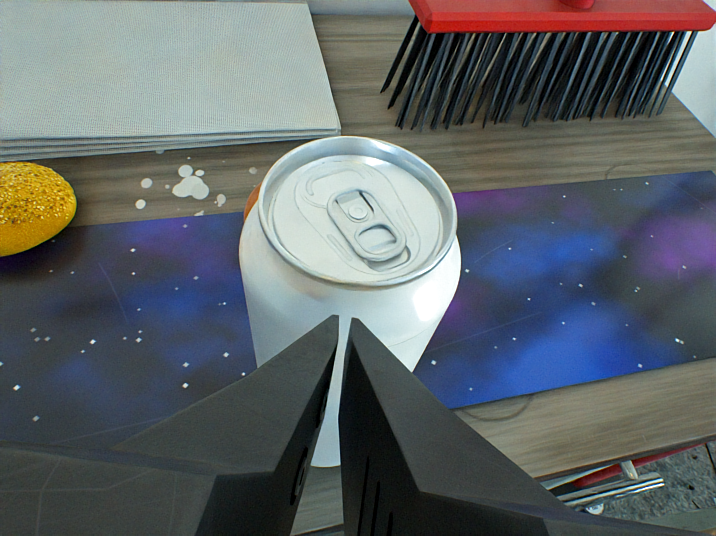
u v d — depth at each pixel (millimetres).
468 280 325
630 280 341
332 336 87
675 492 1089
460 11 343
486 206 368
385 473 59
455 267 130
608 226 371
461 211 362
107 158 356
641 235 369
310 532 230
